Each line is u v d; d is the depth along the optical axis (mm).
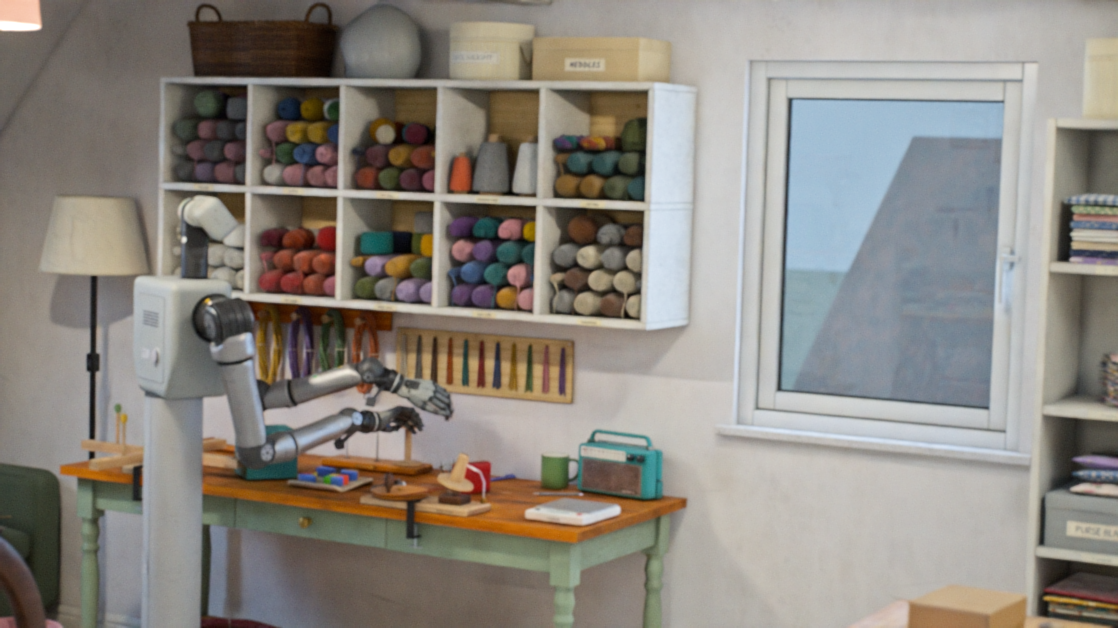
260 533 6471
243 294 6110
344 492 5645
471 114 5884
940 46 5327
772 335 5655
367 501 5459
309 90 6275
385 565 6250
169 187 6221
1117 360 4862
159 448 5252
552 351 5916
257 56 6078
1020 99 5287
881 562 5485
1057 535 4914
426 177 5828
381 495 5427
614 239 5550
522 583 6022
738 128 5612
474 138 5907
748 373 5671
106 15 6650
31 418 6903
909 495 5437
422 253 5894
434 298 5793
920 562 5433
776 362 5660
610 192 5538
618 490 5684
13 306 6913
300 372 6361
